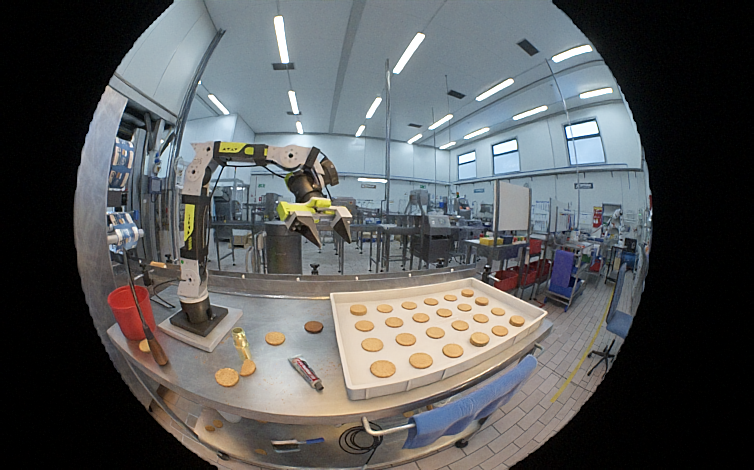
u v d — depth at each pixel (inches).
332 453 13.71
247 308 20.66
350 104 250.53
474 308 22.05
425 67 153.87
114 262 16.66
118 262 17.73
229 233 209.91
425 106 240.51
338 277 32.02
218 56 106.44
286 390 9.73
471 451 13.42
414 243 149.59
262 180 350.34
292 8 76.35
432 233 126.77
